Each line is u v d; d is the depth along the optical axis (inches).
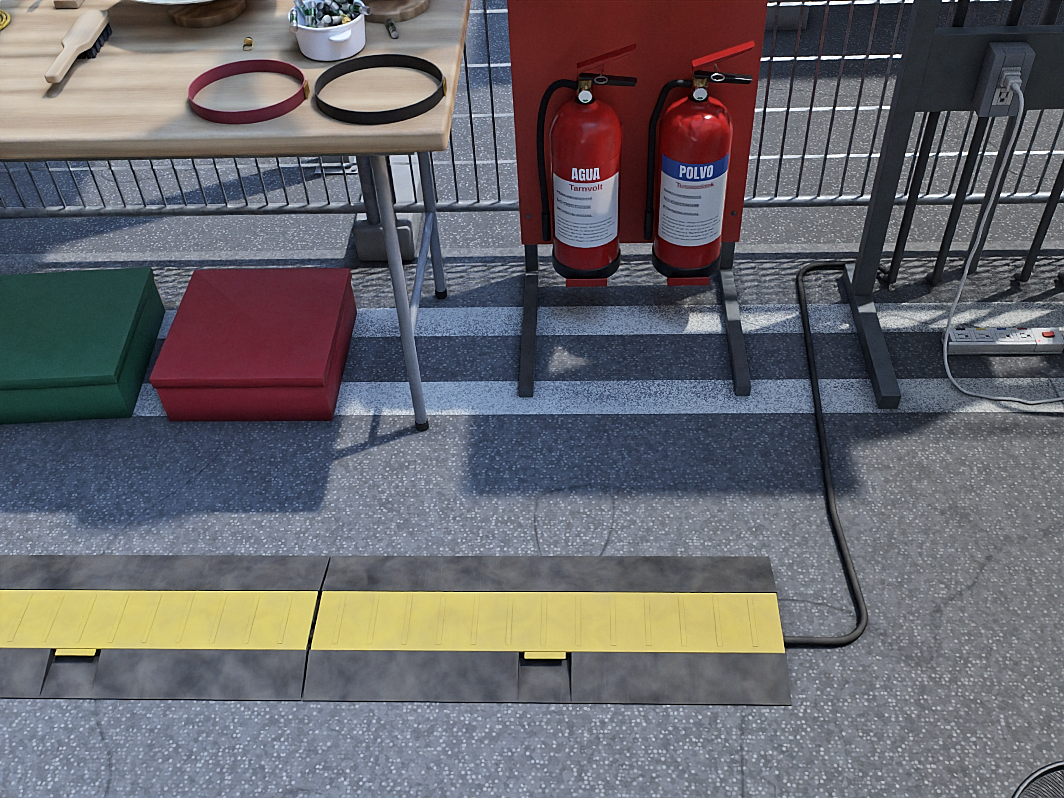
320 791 66.08
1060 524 78.20
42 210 101.87
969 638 71.82
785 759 66.32
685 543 78.36
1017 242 101.88
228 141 65.31
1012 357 90.79
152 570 77.93
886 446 84.26
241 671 71.57
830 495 80.22
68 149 66.08
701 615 72.73
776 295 97.80
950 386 88.61
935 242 102.40
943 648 71.36
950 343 90.50
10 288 94.82
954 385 88.14
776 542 78.09
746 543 78.14
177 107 67.56
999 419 85.81
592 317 96.63
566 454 85.04
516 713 69.27
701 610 73.01
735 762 66.31
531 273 99.66
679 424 86.85
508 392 90.23
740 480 82.40
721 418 87.13
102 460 86.63
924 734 67.11
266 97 68.00
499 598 74.37
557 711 69.25
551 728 68.43
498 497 82.18
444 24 74.20
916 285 98.00
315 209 100.55
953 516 79.11
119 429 89.05
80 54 73.04
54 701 71.26
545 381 90.99
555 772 66.33
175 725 69.65
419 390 84.34
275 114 66.00
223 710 70.28
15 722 70.28
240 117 65.46
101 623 74.25
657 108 82.09
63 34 75.51
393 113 64.75
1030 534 77.67
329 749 68.03
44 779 67.37
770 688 69.35
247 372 85.79
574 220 86.93
